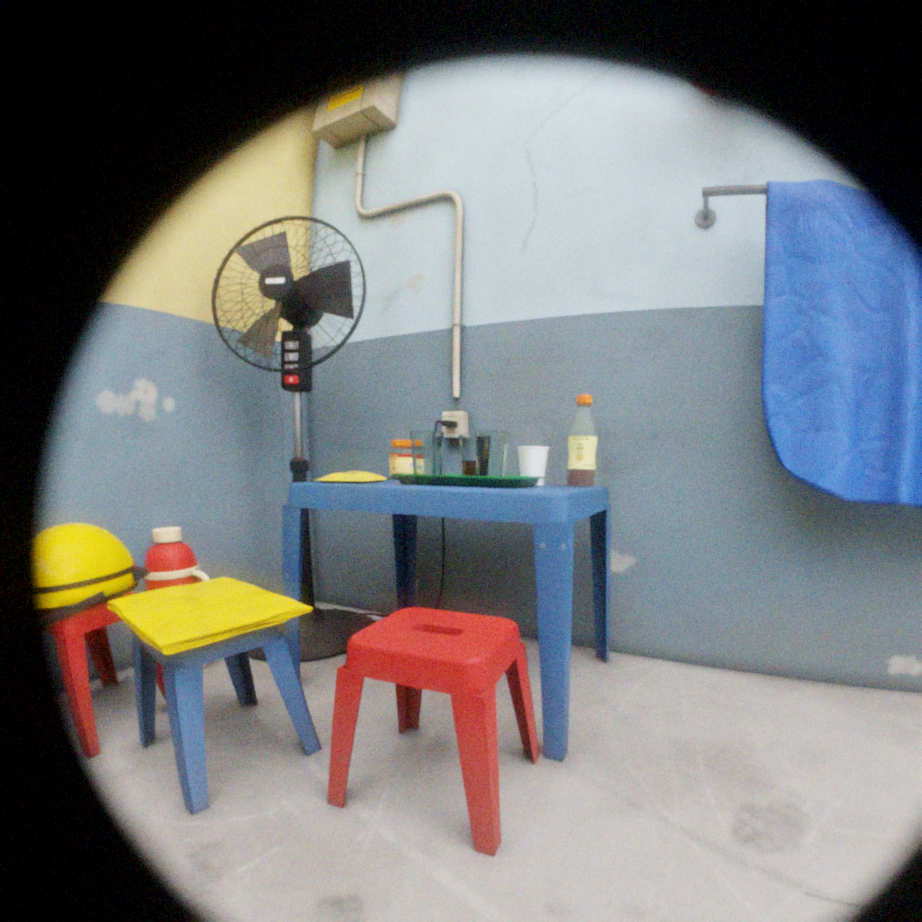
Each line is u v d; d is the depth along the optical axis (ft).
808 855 1.685
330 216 4.265
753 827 1.884
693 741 2.593
